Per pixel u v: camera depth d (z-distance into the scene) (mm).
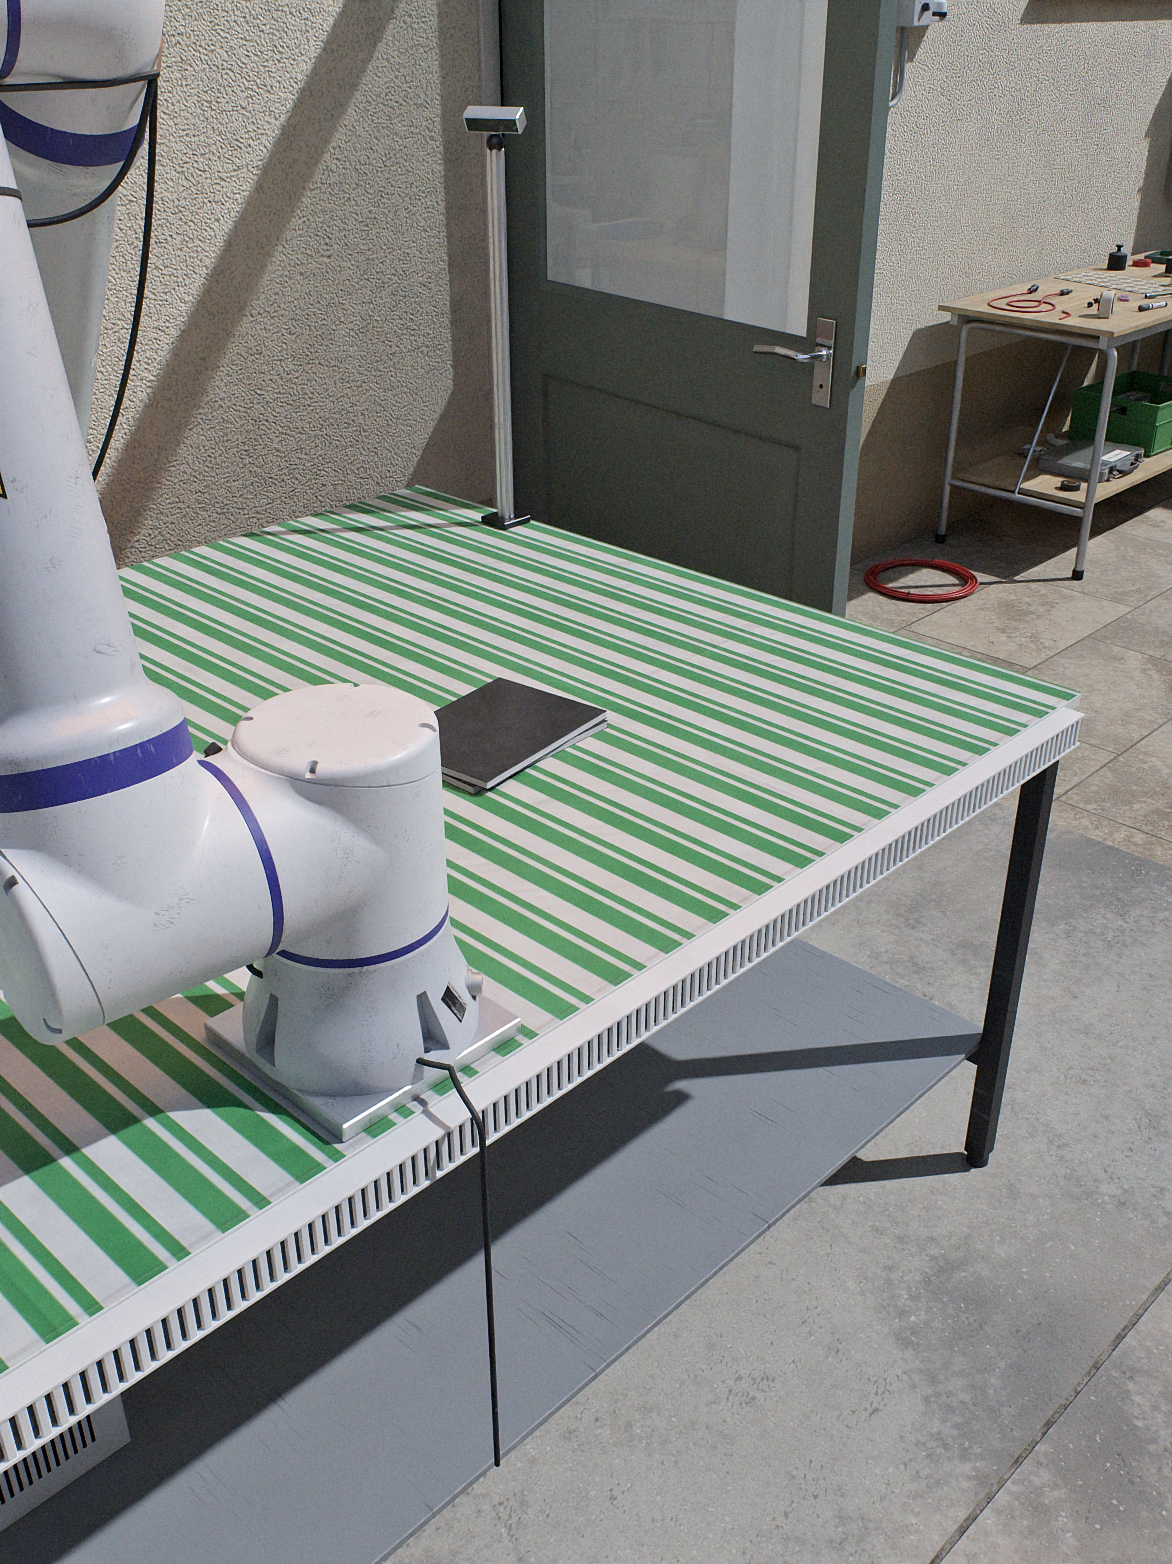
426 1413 1605
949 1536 1723
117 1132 1178
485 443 3336
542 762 1736
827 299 2538
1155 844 3107
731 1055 2141
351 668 1975
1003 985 2101
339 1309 1732
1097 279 4743
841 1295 2042
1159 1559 1696
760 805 1644
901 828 1604
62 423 966
